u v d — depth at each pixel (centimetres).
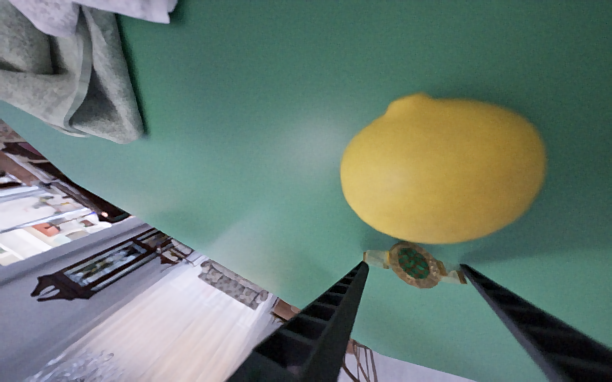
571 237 6.9
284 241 18.2
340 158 8.7
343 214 11.5
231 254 31.1
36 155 121.1
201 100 9.8
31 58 9.9
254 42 6.8
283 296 37.7
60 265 295.8
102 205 170.6
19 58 9.8
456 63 5.0
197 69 8.6
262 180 12.6
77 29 8.6
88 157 26.2
